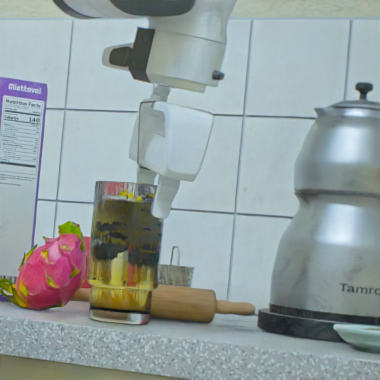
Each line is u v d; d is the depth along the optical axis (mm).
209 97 1695
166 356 1079
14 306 1346
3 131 1411
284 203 1641
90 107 1774
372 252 1225
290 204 1637
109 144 1757
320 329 1219
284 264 1278
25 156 1423
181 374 1072
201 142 1115
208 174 1690
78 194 1774
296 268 1257
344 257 1227
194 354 1067
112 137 1756
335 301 1225
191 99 1707
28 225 1427
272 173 1650
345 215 1247
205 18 1153
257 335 1210
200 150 1115
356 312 1220
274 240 1644
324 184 1253
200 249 1689
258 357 1042
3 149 1411
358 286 1220
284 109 1648
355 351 1099
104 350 1105
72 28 1797
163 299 1338
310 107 1633
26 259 1311
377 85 1596
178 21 1150
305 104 1636
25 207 1425
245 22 1679
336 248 1232
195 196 1696
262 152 1658
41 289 1296
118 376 1140
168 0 1110
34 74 1817
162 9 1120
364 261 1223
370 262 1223
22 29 1830
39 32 1817
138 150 1233
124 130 1748
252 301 1653
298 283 1251
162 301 1338
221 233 1677
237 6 1693
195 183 1697
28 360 1182
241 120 1673
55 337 1127
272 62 1659
